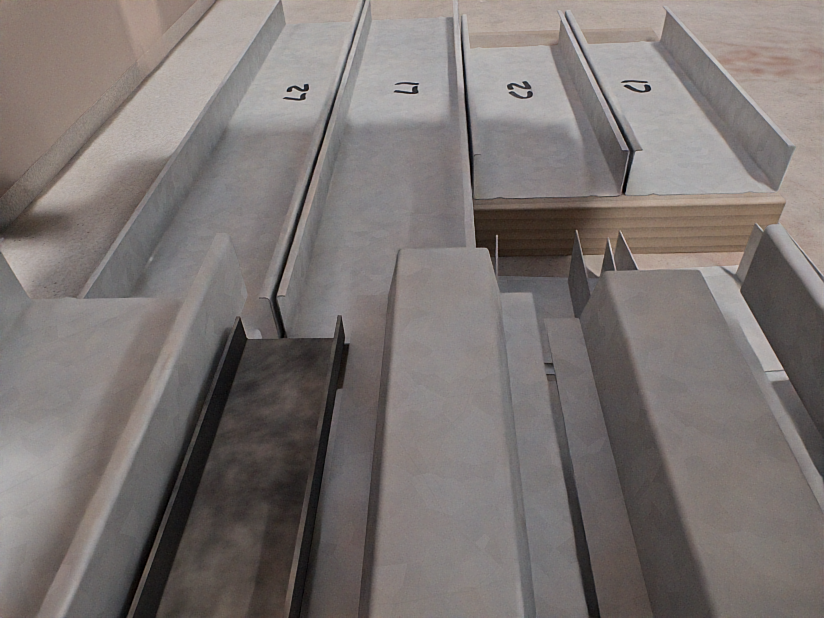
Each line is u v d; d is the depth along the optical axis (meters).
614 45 0.575
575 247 0.356
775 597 0.130
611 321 0.201
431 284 0.213
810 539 0.139
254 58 0.559
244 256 0.355
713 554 0.138
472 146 0.378
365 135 0.461
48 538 0.173
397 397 0.176
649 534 0.157
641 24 0.728
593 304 0.218
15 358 0.228
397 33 0.631
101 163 0.533
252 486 0.181
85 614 0.135
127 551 0.153
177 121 0.590
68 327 0.239
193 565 0.164
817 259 0.387
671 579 0.145
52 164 0.518
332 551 0.166
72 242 0.444
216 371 0.201
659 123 0.452
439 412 0.171
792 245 0.205
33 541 0.172
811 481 0.174
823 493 0.171
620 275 0.212
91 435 0.199
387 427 0.169
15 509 0.180
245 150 0.454
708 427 0.163
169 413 0.176
